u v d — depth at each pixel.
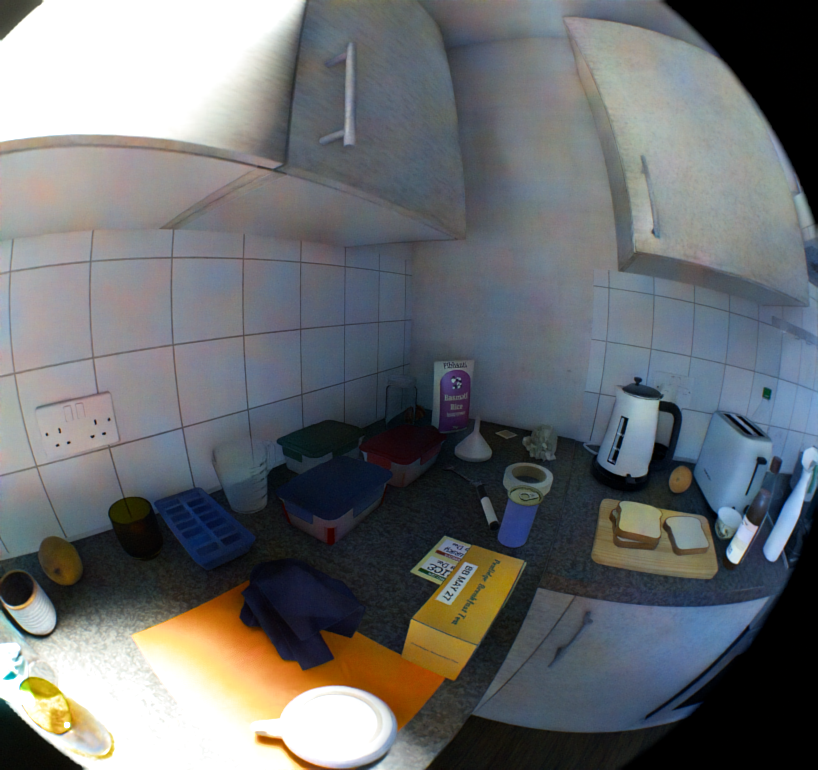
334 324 0.823
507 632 0.271
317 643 0.277
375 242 0.728
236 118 0.212
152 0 0.080
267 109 0.232
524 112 0.701
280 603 0.331
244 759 0.100
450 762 0.349
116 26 0.077
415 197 0.450
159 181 0.251
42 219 0.229
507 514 0.441
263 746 0.124
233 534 0.438
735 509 0.240
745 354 0.384
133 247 0.417
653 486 0.496
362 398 0.958
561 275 0.784
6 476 0.258
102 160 0.166
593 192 0.654
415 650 0.242
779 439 0.245
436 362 0.894
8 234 0.214
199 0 0.115
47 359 0.328
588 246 0.711
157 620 0.265
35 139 0.087
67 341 0.354
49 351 0.330
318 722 0.131
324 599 0.335
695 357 0.528
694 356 0.531
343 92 0.298
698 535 0.260
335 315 0.821
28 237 0.261
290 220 0.500
